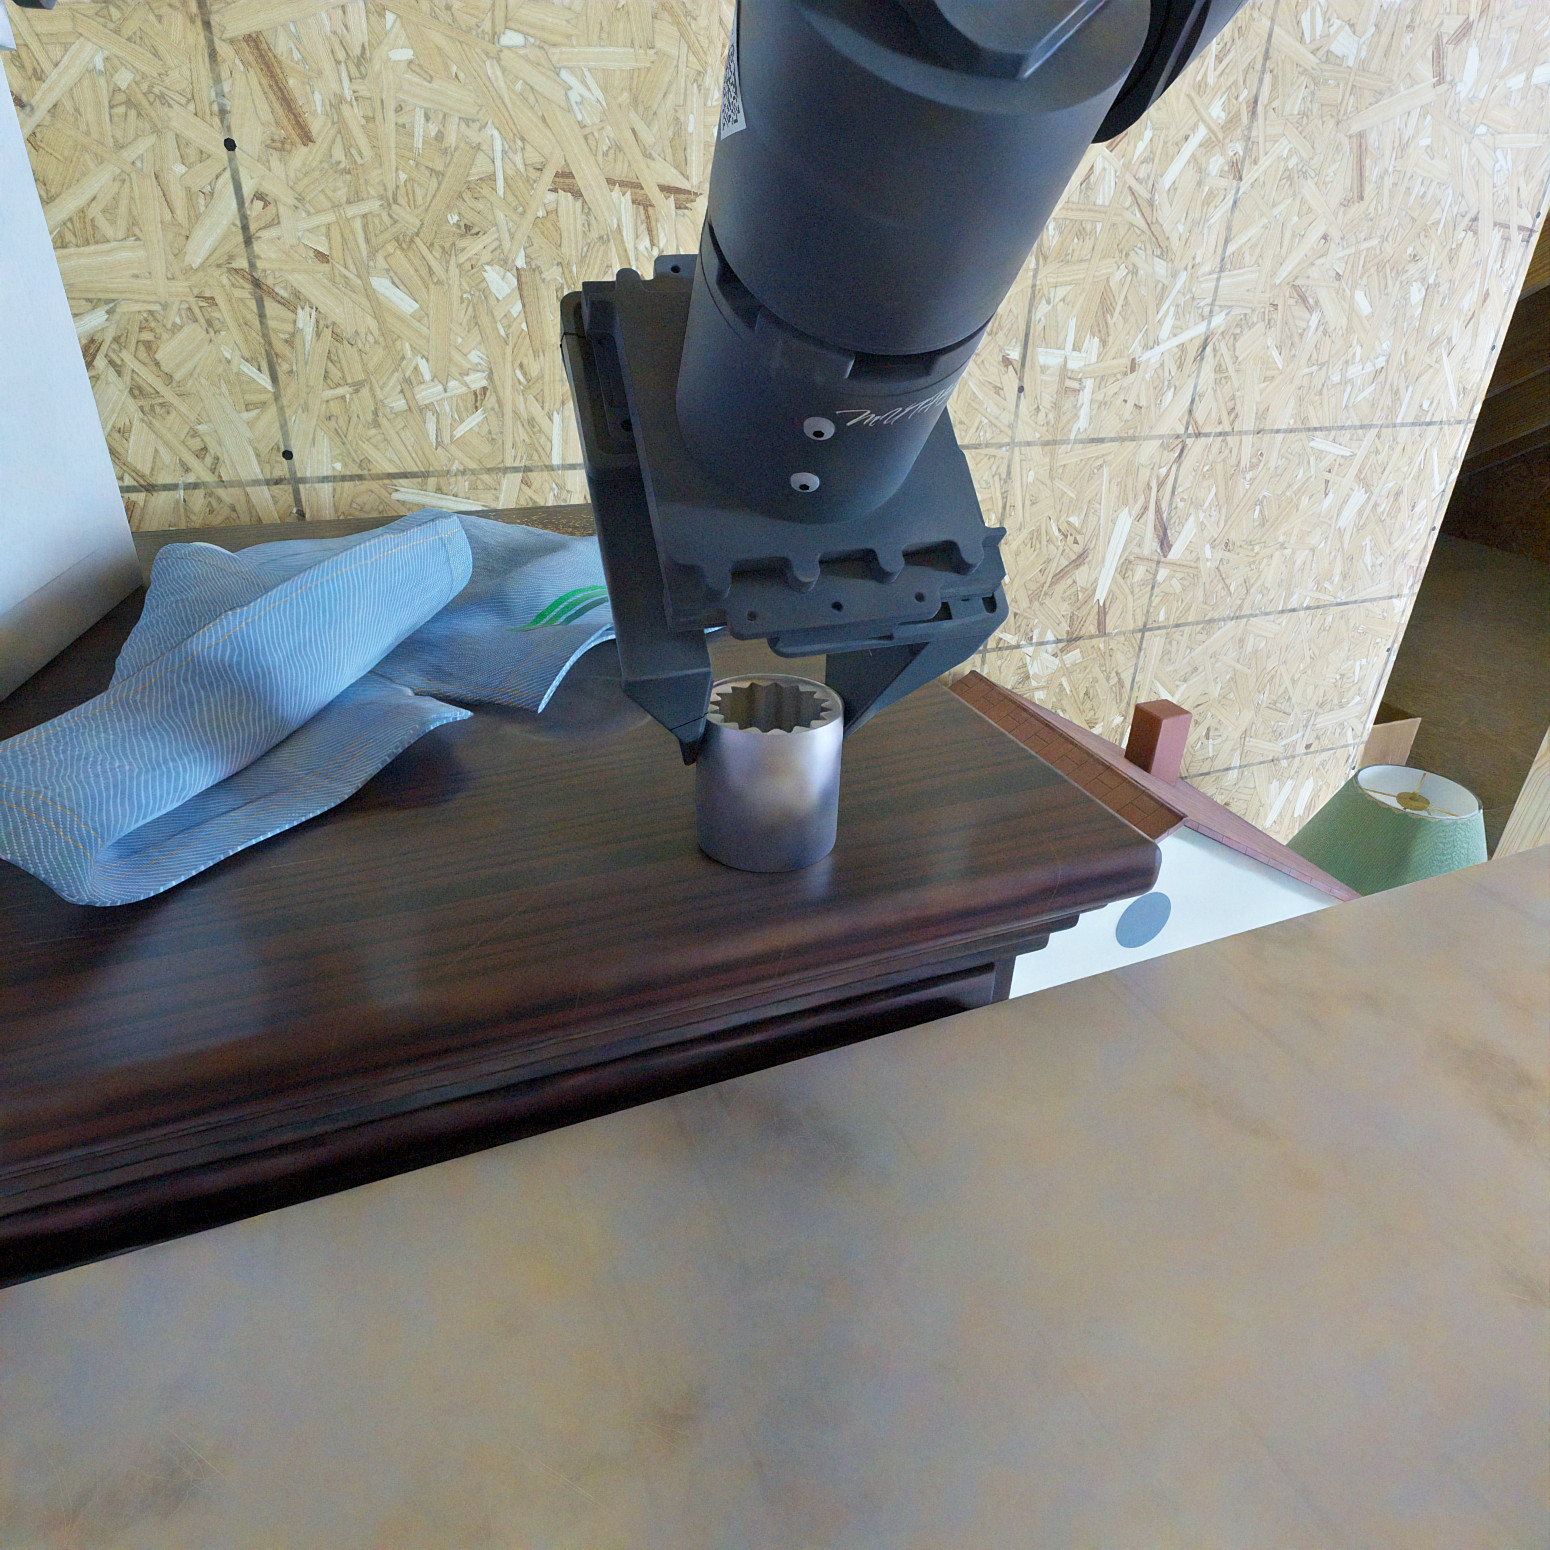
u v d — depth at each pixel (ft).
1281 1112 0.877
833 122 0.457
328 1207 0.764
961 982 1.156
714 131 2.421
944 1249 0.749
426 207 2.272
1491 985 1.037
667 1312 0.699
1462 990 1.028
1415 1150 0.845
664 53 2.311
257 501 2.407
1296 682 4.115
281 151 2.131
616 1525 0.584
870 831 1.083
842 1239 0.754
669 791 1.144
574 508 2.232
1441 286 3.475
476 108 2.225
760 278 0.559
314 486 2.439
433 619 1.566
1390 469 3.775
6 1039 0.777
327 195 2.194
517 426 2.552
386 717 1.183
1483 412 11.401
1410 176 3.225
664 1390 0.653
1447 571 11.688
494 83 2.217
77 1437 0.617
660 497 0.735
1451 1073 0.925
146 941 0.884
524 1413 0.637
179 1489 0.594
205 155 2.087
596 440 0.801
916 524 0.771
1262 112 2.934
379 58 2.123
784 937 0.931
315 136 2.141
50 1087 0.738
